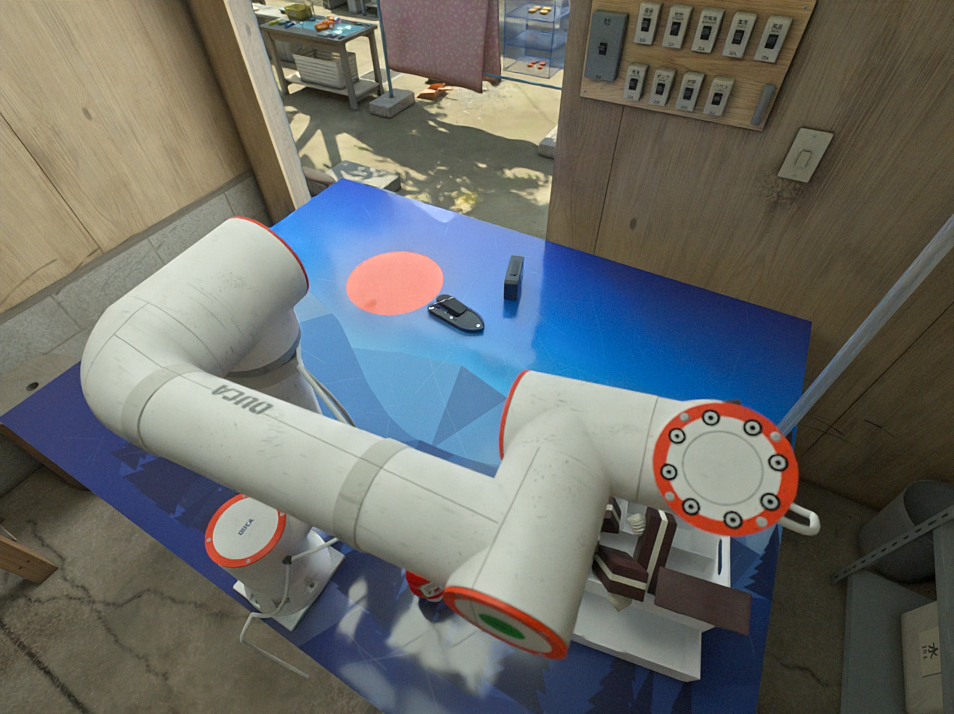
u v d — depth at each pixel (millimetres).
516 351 1240
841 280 1293
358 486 314
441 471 321
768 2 986
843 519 1747
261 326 505
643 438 317
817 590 1592
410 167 3514
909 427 1480
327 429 350
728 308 1332
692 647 766
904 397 1423
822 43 999
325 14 6192
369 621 833
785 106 1101
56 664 1489
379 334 1288
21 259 1644
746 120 1142
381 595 860
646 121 1272
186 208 2084
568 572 278
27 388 1635
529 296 1378
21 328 1715
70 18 1530
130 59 1710
